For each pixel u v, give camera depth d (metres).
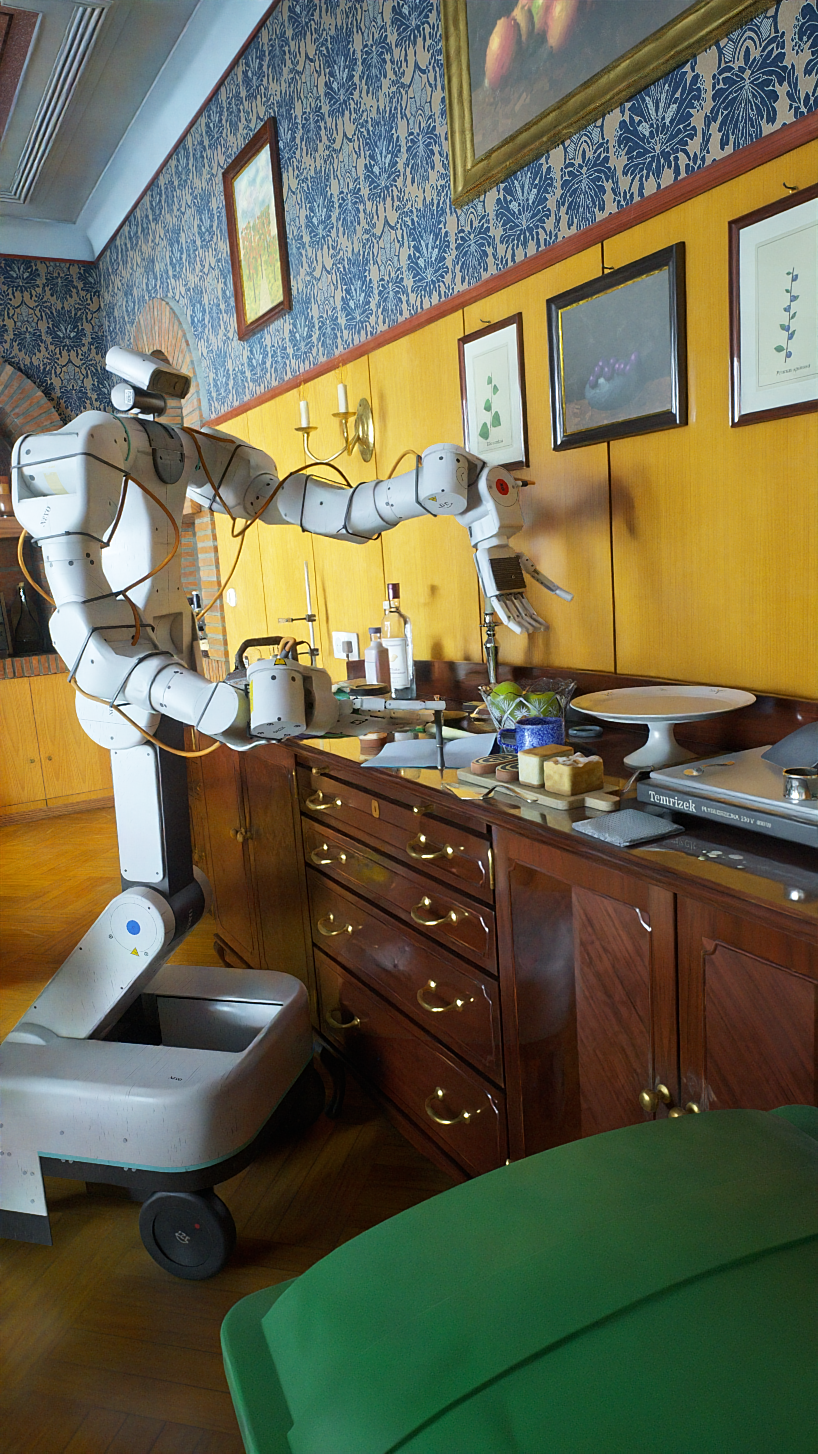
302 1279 0.632
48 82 3.421
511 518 1.603
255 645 2.653
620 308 1.747
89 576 1.461
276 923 2.302
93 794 5.282
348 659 2.930
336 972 2.010
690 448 1.659
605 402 1.818
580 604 1.976
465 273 2.182
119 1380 1.512
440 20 2.123
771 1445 0.461
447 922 1.529
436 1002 1.631
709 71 1.532
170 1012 2.029
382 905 1.763
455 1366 0.529
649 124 1.654
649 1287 0.558
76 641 1.422
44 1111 1.706
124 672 1.407
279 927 2.287
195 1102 1.639
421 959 1.656
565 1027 1.307
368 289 2.573
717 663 1.678
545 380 1.967
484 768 1.496
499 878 1.398
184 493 1.747
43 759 5.127
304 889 2.104
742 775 1.243
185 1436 1.406
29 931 3.493
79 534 1.431
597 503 1.886
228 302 3.456
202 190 3.514
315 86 2.660
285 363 3.107
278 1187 1.954
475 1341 0.541
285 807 2.129
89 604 1.442
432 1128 1.717
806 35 1.379
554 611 2.054
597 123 1.759
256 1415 0.559
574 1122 1.322
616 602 1.880
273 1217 1.865
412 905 1.655
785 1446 0.460
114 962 1.799
